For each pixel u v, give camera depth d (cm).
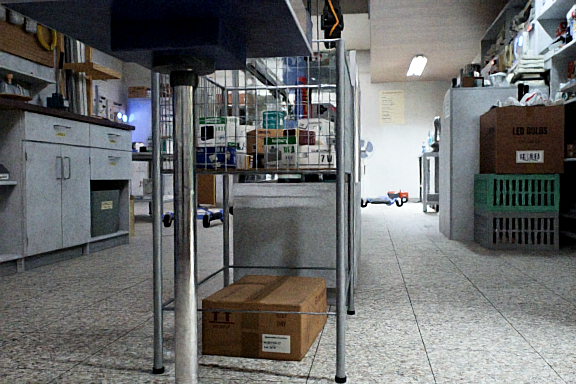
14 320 184.6
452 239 413.5
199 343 158.2
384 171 1035.4
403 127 1028.4
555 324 176.8
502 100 405.9
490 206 356.9
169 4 73.3
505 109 352.6
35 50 381.8
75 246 331.4
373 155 1037.7
